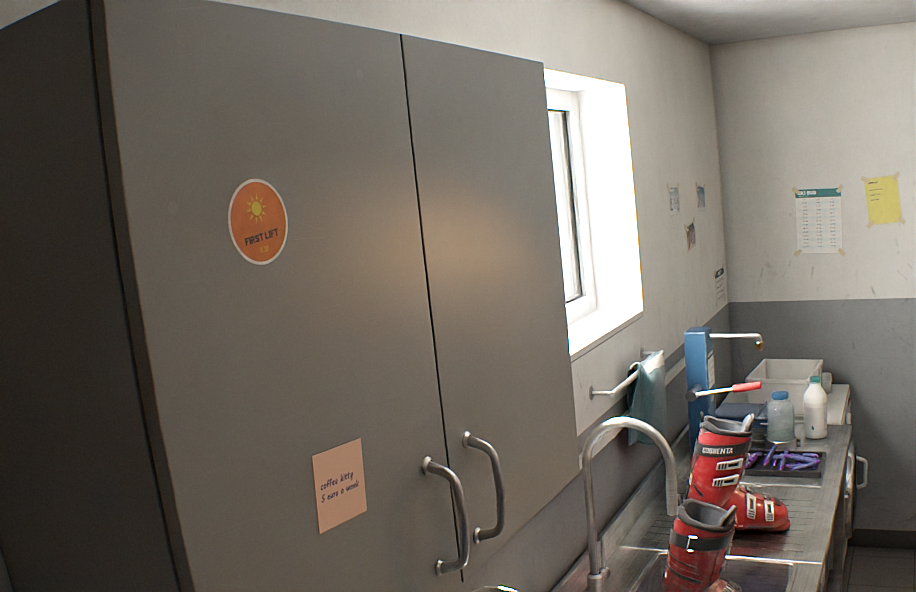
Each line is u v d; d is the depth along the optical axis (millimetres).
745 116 3732
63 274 621
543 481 1206
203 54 639
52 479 685
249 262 685
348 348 804
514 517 1119
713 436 2259
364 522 818
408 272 901
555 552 2017
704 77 3619
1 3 774
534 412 1182
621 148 2616
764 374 3648
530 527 1890
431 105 949
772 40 3608
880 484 3719
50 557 716
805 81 3574
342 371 794
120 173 570
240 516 666
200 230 637
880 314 3598
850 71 3472
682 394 3115
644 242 2715
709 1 2687
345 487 792
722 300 3798
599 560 2199
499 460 1083
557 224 1270
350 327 807
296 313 737
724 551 1977
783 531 2284
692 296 3282
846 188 3576
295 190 739
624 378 2504
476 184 1042
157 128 598
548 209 1241
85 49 565
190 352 625
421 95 930
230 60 666
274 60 714
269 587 692
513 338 1126
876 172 3500
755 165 3752
